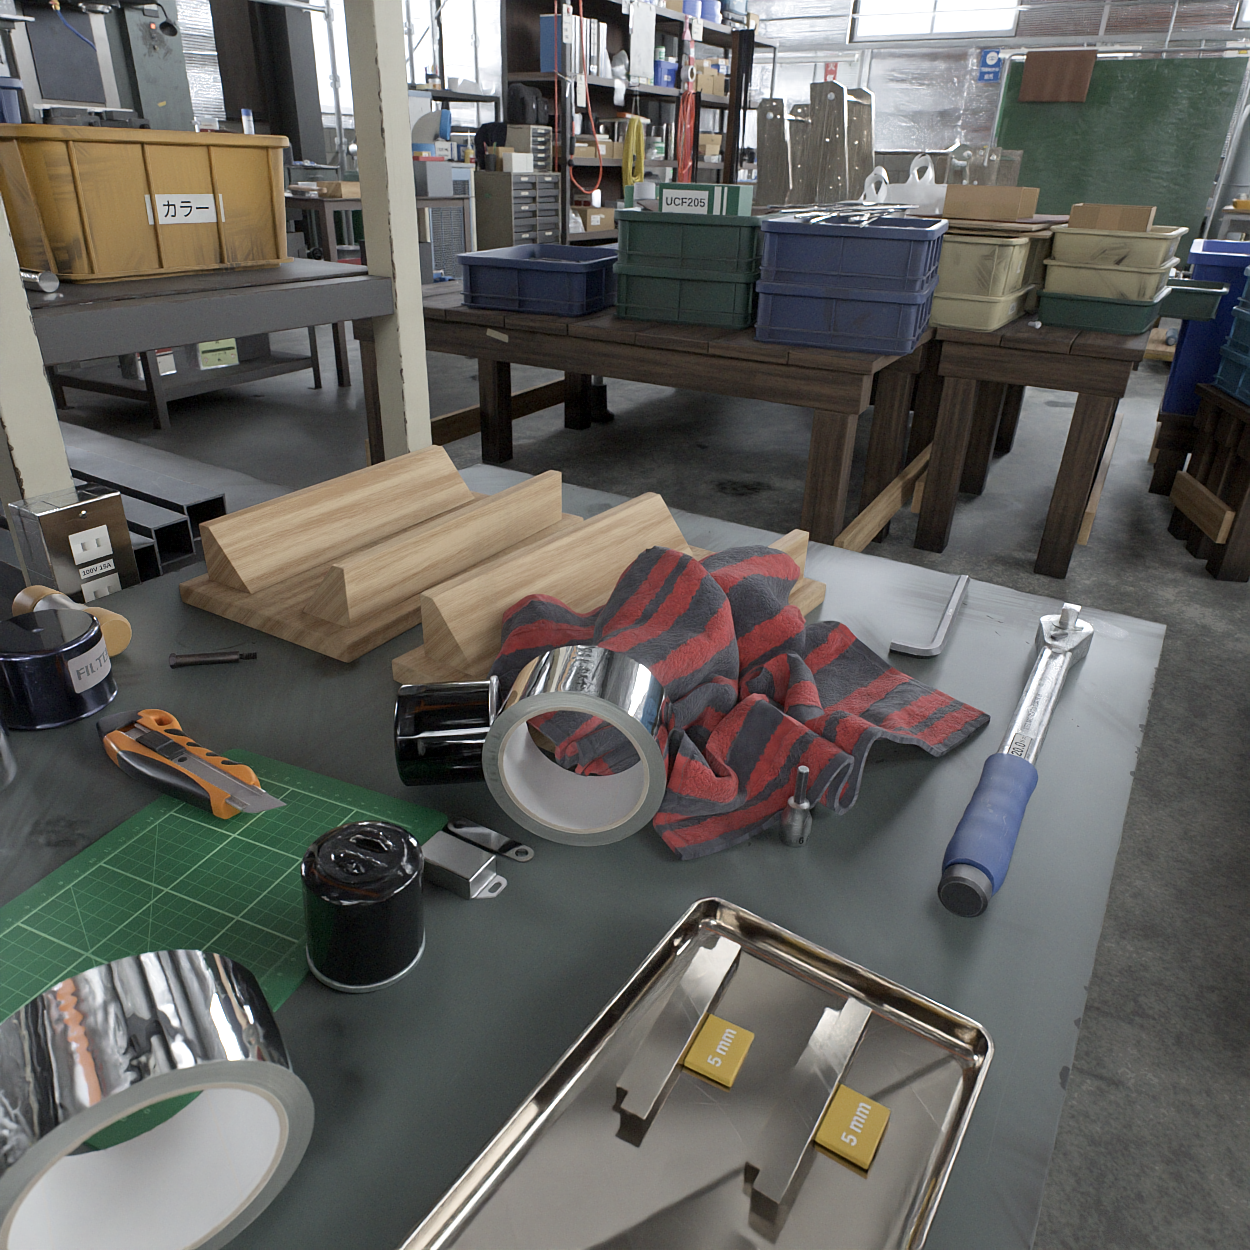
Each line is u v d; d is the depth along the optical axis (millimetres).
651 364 2231
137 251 973
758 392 2123
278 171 1083
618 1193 361
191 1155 355
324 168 7392
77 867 515
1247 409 2392
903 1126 390
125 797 576
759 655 696
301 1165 370
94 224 928
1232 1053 1158
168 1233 333
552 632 703
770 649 693
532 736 637
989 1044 407
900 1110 396
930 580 918
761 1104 397
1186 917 1369
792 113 4258
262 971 453
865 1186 366
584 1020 437
